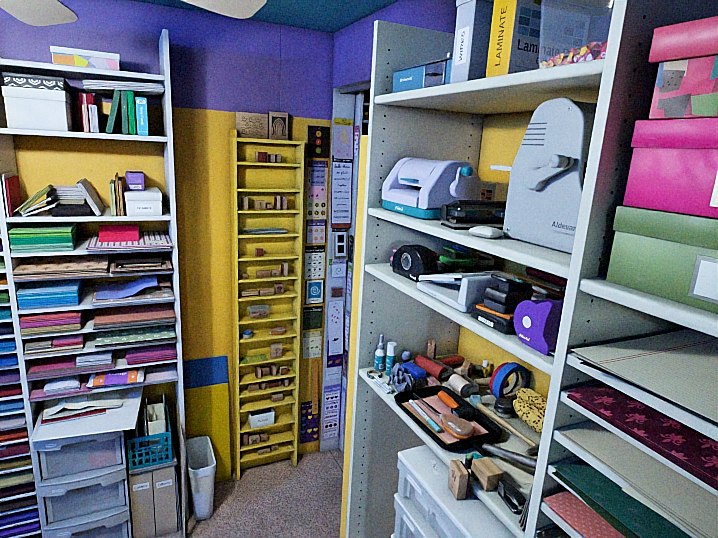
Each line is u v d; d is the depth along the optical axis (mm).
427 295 1068
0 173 1673
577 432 727
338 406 2843
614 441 711
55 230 1774
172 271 1990
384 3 1802
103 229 1961
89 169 2023
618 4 601
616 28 605
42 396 1893
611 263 664
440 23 1534
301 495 2509
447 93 942
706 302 558
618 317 740
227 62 2146
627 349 700
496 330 876
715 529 548
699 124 552
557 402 729
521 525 836
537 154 837
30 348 1830
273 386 2582
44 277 1771
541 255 772
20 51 1831
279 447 2703
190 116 2137
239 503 2430
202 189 2236
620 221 645
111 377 1991
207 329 2412
